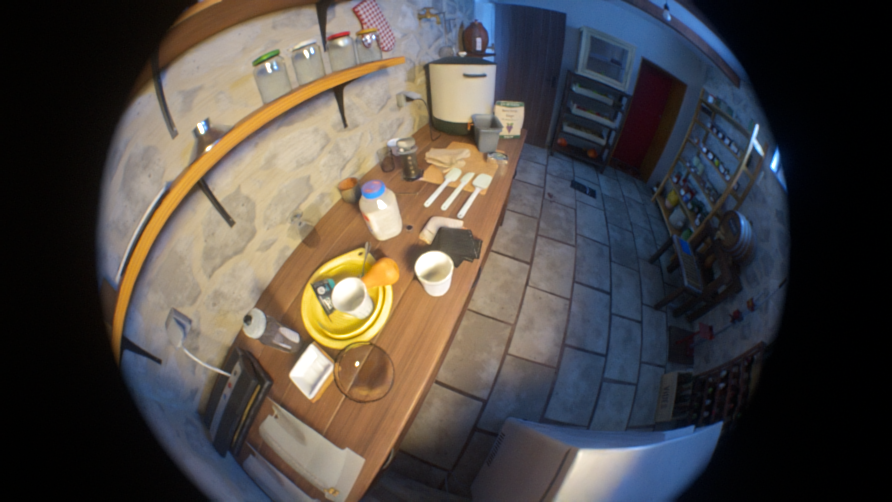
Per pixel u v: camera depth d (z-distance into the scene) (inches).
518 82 82.74
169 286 8.14
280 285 22.30
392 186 32.57
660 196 73.95
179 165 7.57
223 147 8.27
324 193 28.48
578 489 7.11
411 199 30.38
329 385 15.57
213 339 13.78
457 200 29.88
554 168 93.16
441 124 41.49
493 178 32.77
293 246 25.68
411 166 30.80
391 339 18.68
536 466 14.15
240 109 11.88
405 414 14.32
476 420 37.06
